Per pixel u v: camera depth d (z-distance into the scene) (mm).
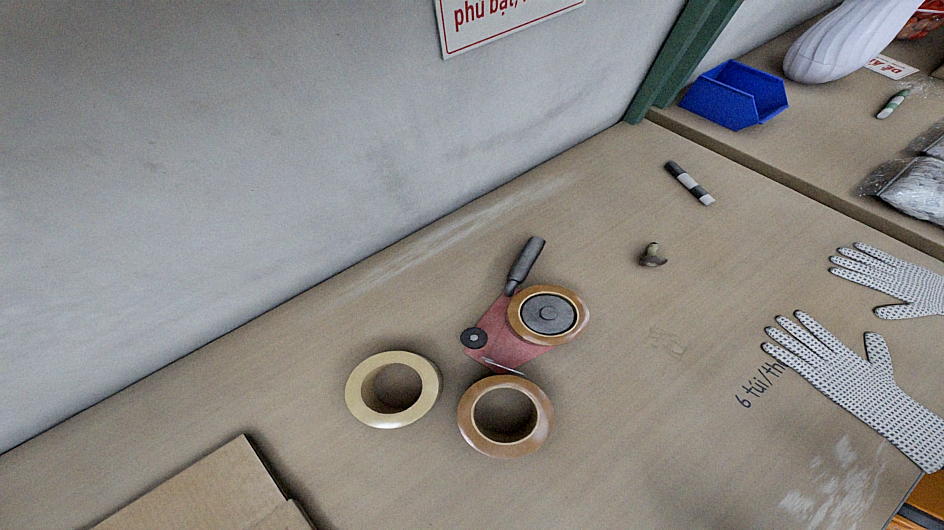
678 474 363
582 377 413
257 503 340
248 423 392
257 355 431
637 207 541
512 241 512
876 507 347
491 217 535
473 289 473
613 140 618
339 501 354
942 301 451
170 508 339
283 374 419
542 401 358
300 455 376
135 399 407
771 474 362
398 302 465
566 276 482
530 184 568
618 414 392
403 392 407
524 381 368
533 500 353
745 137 618
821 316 448
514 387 365
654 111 660
